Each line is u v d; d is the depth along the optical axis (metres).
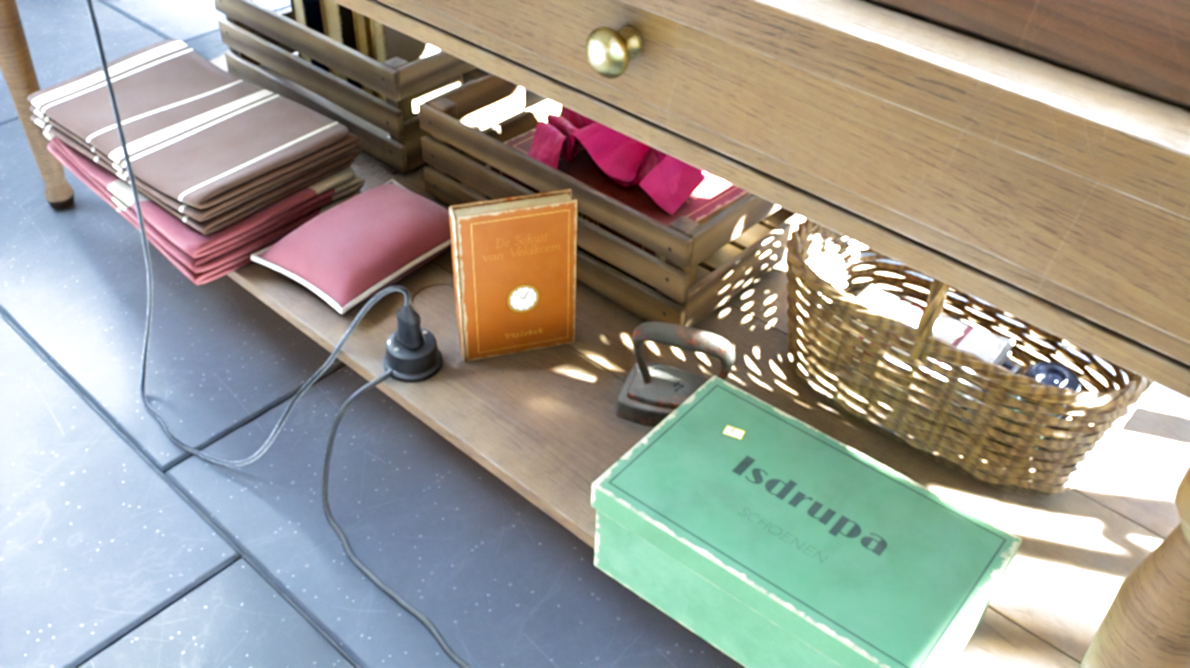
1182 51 0.430
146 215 1.356
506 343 1.230
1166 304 0.511
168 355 1.453
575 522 1.047
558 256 1.173
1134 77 0.448
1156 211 0.494
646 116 0.702
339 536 1.208
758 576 0.859
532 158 1.301
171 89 1.524
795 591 0.848
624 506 0.917
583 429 1.148
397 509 1.250
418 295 1.325
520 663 1.093
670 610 0.958
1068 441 1.025
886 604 0.840
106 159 1.399
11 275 1.586
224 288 1.573
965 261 0.584
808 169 0.626
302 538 1.213
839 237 1.265
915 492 0.933
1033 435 1.029
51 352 1.452
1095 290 0.534
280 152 1.377
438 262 1.380
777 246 1.348
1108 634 0.624
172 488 1.267
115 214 1.720
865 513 0.913
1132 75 0.449
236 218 1.328
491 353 1.232
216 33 2.271
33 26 2.289
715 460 0.958
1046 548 1.034
